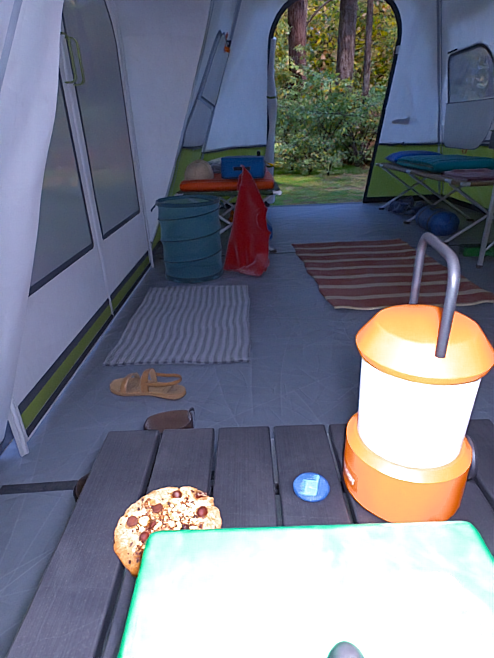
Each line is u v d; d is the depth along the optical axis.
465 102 3.357
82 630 0.266
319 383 1.350
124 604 0.280
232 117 3.818
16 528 0.880
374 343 0.295
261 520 0.338
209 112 3.231
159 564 0.205
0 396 0.920
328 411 1.214
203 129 3.168
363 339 0.308
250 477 0.380
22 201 0.751
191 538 0.217
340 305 1.902
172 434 0.438
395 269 2.397
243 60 3.479
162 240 2.277
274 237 3.254
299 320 1.807
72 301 1.428
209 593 0.191
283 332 1.704
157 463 0.400
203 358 1.502
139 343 1.634
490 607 0.182
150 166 2.361
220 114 3.799
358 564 0.201
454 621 0.177
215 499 0.358
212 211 2.199
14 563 0.807
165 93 2.225
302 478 0.371
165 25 2.071
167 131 2.291
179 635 0.175
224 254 2.837
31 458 1.072
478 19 2.864
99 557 0.312
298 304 1.972
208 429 0.444
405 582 0.193
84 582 0.295
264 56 3.468
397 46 3.485
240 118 3.830
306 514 0.342
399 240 2.991
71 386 1.377
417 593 0.188
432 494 0.308
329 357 1.502
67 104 1.440
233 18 3.256
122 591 0.288
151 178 2.396
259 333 1.703
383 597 0.187
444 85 3.668
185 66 2.168
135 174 2.296
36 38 0.640
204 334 1.692
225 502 0.355
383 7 19.032
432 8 3.293
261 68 3.533
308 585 0.193
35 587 0.762
